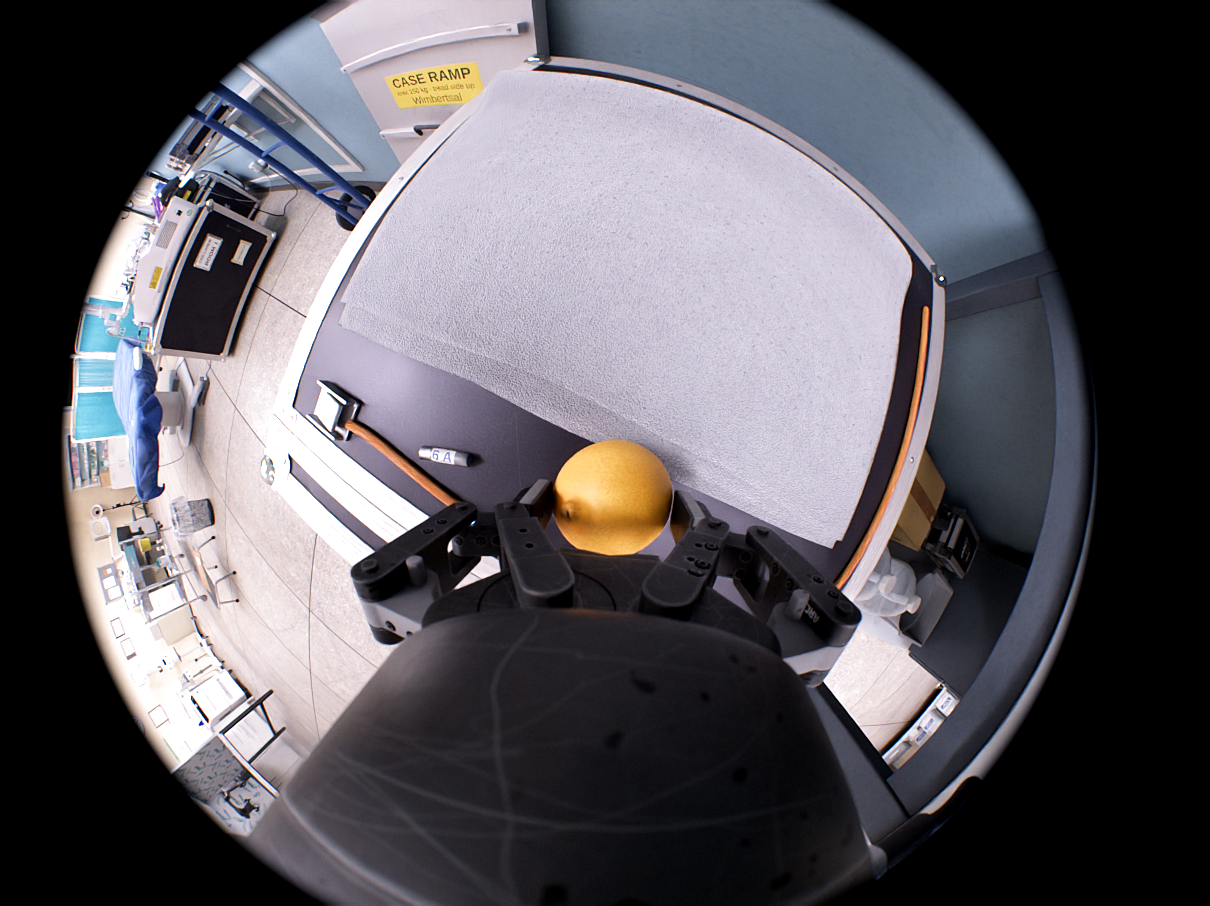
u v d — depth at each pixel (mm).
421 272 176
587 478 133
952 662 362
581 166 163
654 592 57
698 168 156
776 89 131
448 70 196
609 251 169
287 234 855
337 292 196
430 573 79
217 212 369
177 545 1250
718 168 155
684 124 142
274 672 1162
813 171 128
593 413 181
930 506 500
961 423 357
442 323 178
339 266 192
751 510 183
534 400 183
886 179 144
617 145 159
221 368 953
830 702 181
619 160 160
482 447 199
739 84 154
